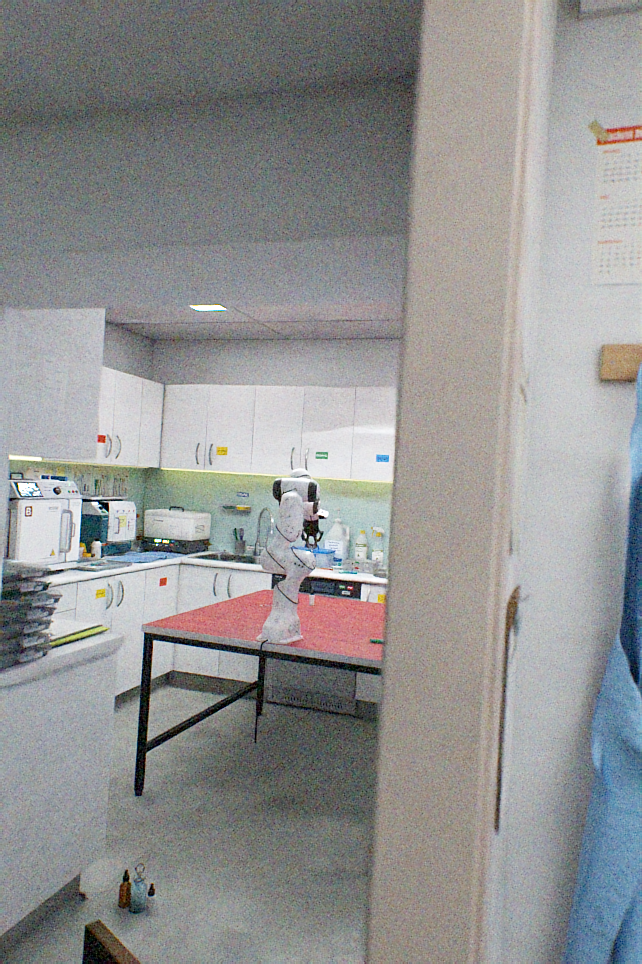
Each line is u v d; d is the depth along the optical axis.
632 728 1.210
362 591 4.409
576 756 1.352
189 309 4.466
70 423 2.173
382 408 4.638
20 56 1.197
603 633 1.343
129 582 4.272
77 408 2.200
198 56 1.163
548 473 1.381
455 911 0.730
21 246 1.421
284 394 4.858
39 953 2.161
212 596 4.734
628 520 1.269
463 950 0.727
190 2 1.032
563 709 1.362
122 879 2.412
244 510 5.203
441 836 0.737
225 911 2.414
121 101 1.320
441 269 0.752
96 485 4.990
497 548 0.753
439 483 0.746
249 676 4.634
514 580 1.159
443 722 0.739
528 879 1.374
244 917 2.387
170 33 1.107
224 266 1.412
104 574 4.001
